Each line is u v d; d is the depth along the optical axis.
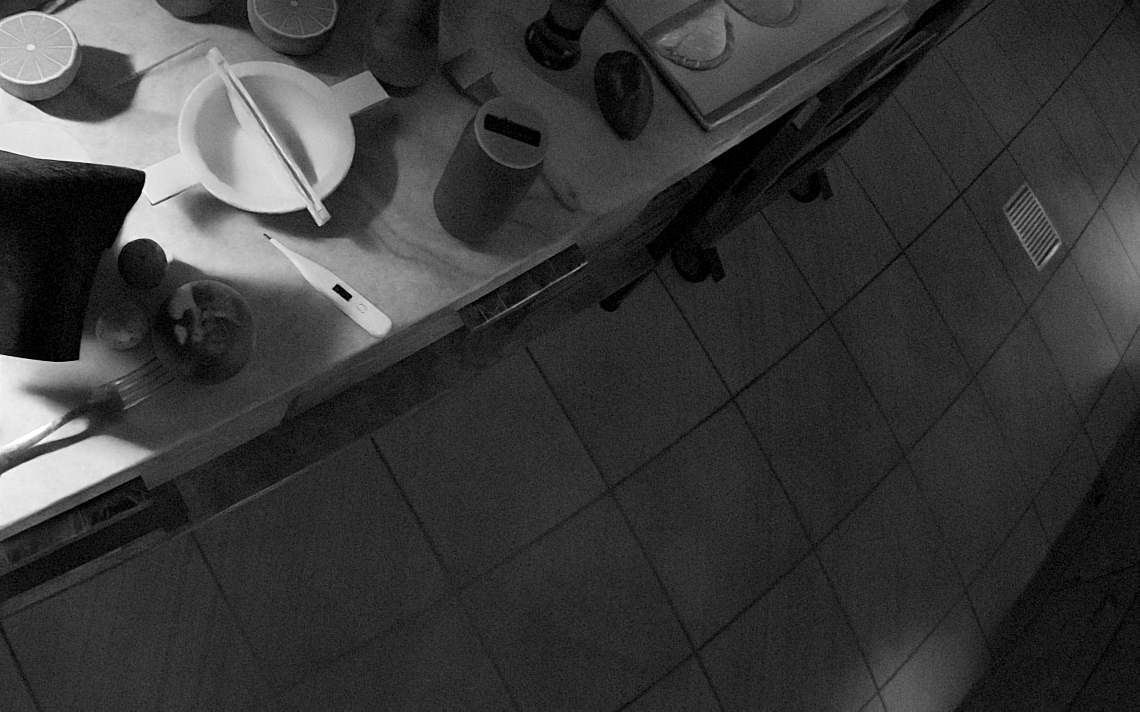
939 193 1.651
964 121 1.719
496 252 0.748
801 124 1.248
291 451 1.377
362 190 0.780
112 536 1.239
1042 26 1.820
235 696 1.442
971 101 1.740
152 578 1.533
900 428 1.460
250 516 1.559
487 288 0.756
